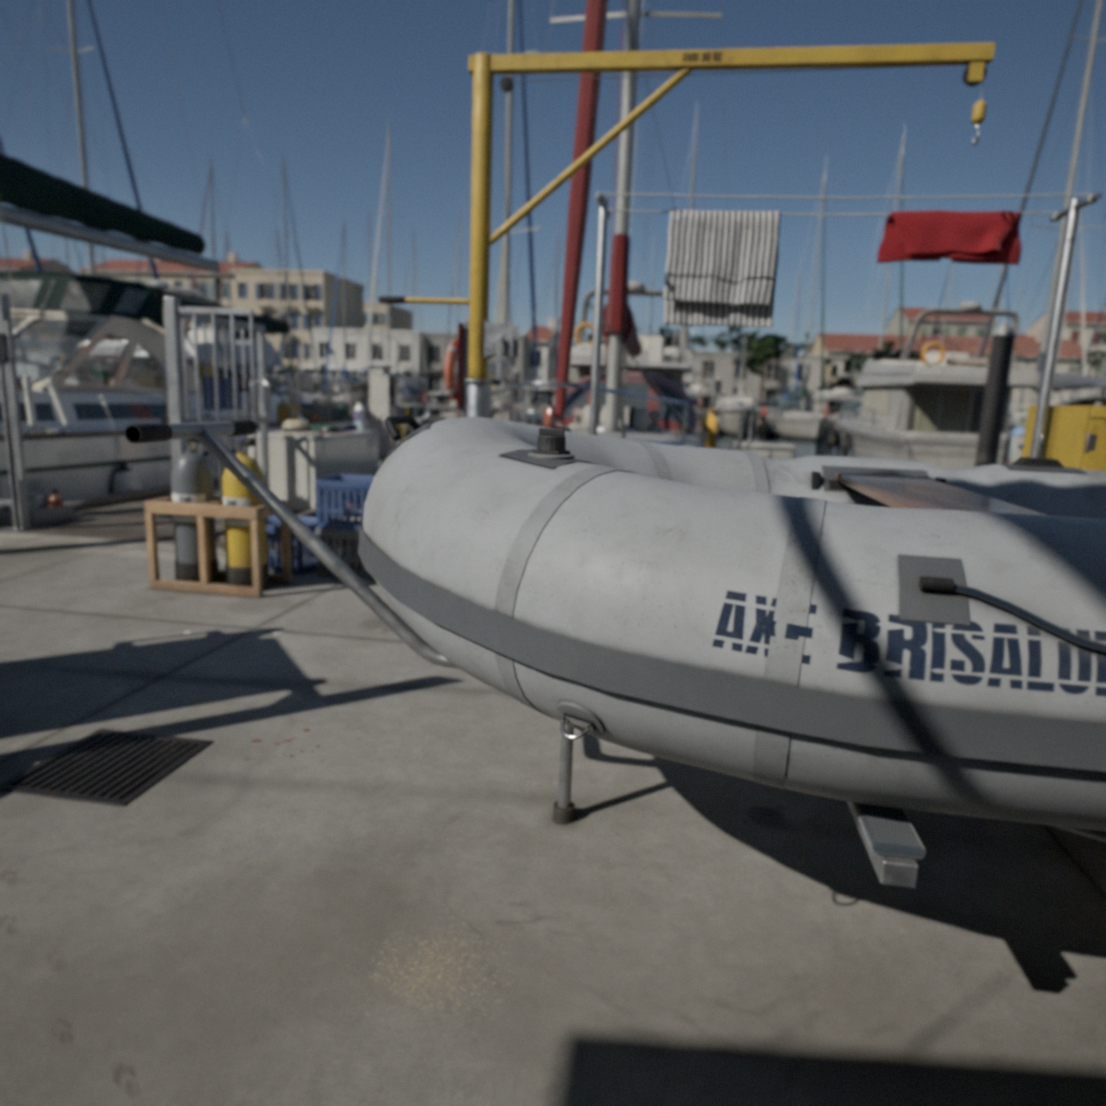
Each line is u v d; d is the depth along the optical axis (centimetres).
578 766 189.9
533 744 200.9
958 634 80.1
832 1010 116.1
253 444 331.0
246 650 263.3
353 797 171.2
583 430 796.6
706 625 86.9
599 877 146.1
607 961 124.3
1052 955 129.9
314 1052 105.1
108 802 164.4
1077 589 80.8
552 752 196.8
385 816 164.0
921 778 84.0
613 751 198.7
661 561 90.7
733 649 85.7
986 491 177.2
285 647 267.9
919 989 121.0
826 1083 103.5
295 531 161.8
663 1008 115.1
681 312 347.7
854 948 129.6
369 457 633.3
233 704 218.4
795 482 182.8
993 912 140.5
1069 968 127.0
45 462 547.4
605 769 188.9
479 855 151.5
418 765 187.1
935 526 88.9
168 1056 103.5
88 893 135.6
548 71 315.2
